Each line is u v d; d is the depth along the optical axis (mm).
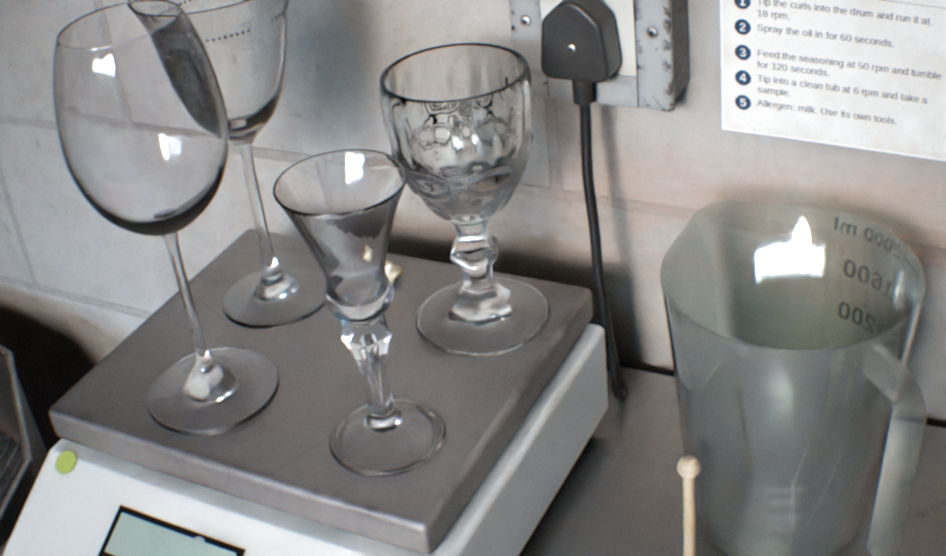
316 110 910
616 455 796
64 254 1151
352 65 872
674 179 806
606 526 740
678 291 689
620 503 756
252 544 643
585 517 749
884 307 686
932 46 655
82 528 679
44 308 1219
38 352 1270
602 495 764
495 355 710
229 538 649
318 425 669
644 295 868
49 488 701
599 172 829
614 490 767
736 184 786
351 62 871
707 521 704
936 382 796
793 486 647
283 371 715
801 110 715
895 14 655
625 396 830
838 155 742
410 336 734
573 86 726
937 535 697
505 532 676
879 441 652
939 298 761
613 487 770
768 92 718
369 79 872
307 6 861
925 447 765
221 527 654
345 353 725
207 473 654
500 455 679
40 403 1327
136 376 723
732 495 670
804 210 702
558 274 892
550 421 712
